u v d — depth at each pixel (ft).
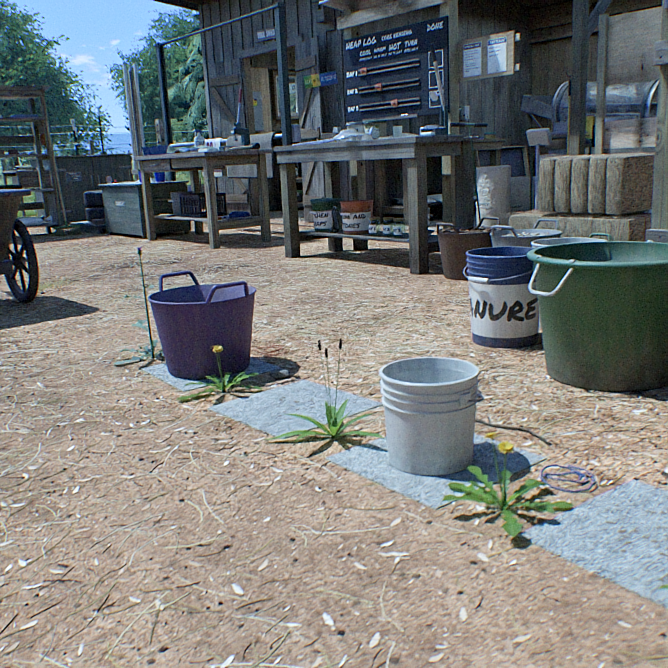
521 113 31.914
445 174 17.286
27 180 33.938
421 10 27.561
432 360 6.425
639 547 4.721
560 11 30.080
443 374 6.412
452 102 16.827
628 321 7.409
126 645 4.019
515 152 31.944
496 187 22.924
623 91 28.570
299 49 28.002
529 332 9.607
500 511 5.303
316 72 26.988
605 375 7.665
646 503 5.290
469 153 16.106
